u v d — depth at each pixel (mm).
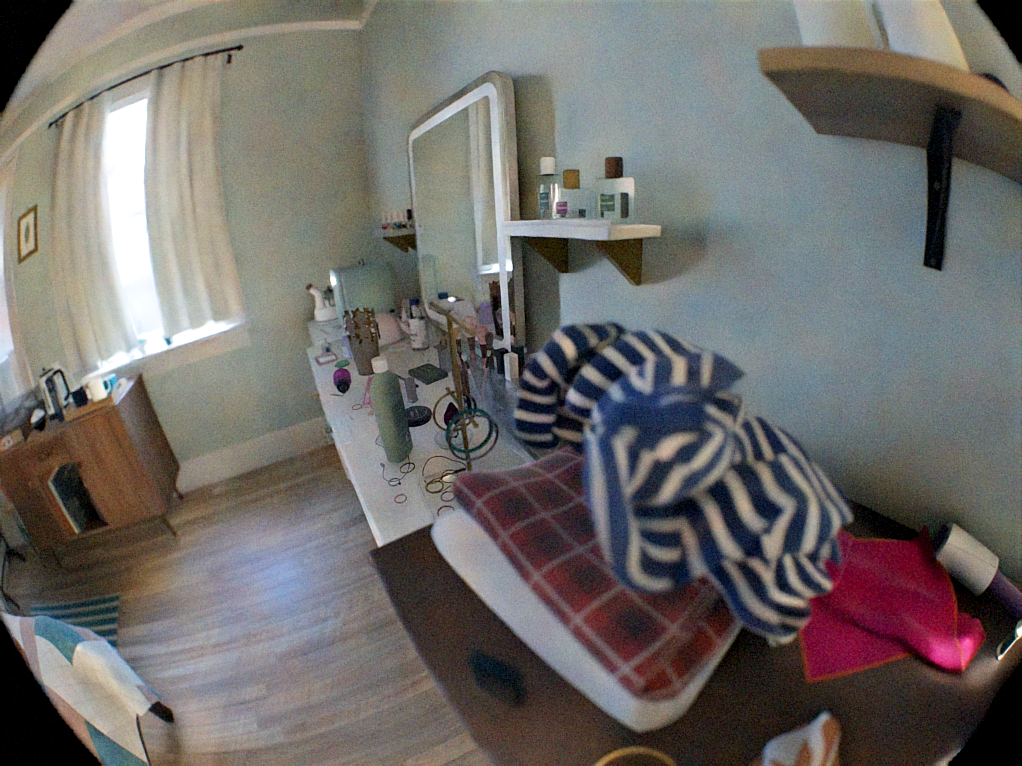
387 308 1529
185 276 1188
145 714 343
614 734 172
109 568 853
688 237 480
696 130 411
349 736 619
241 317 1509
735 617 203
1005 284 141
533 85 618
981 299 176
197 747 365
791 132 312
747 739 141
